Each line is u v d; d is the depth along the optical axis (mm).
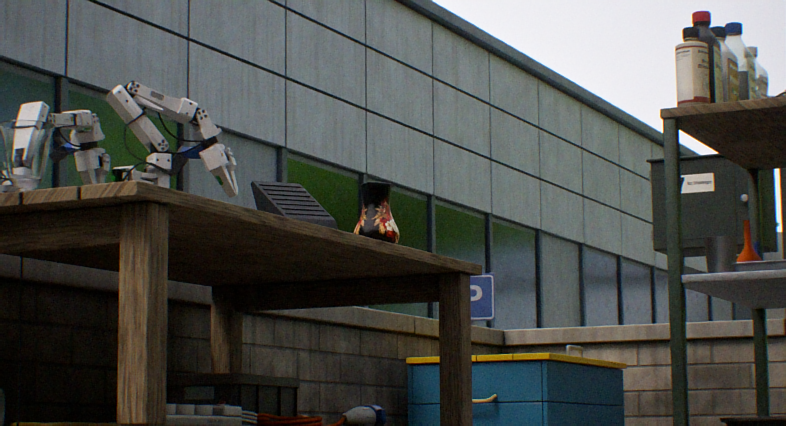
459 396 3634
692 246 5514
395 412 4984
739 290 3586
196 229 2934
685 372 3401
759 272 3354
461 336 3652
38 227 2692
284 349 4403
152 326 2567
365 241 3235
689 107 3455
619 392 5315
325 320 4584
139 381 2550
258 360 4277
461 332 3653
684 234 5530
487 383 4810
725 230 5471
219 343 3918
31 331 3449
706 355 5454
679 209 3448
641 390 5534
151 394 2551
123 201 2598
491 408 4795
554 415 4764
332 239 3111
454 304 3668
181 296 3935
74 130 3388
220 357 3912
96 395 3637
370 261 3458
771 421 3341
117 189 2557
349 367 4734
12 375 3384
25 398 3416
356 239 3200
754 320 4067
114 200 2587
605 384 5195
